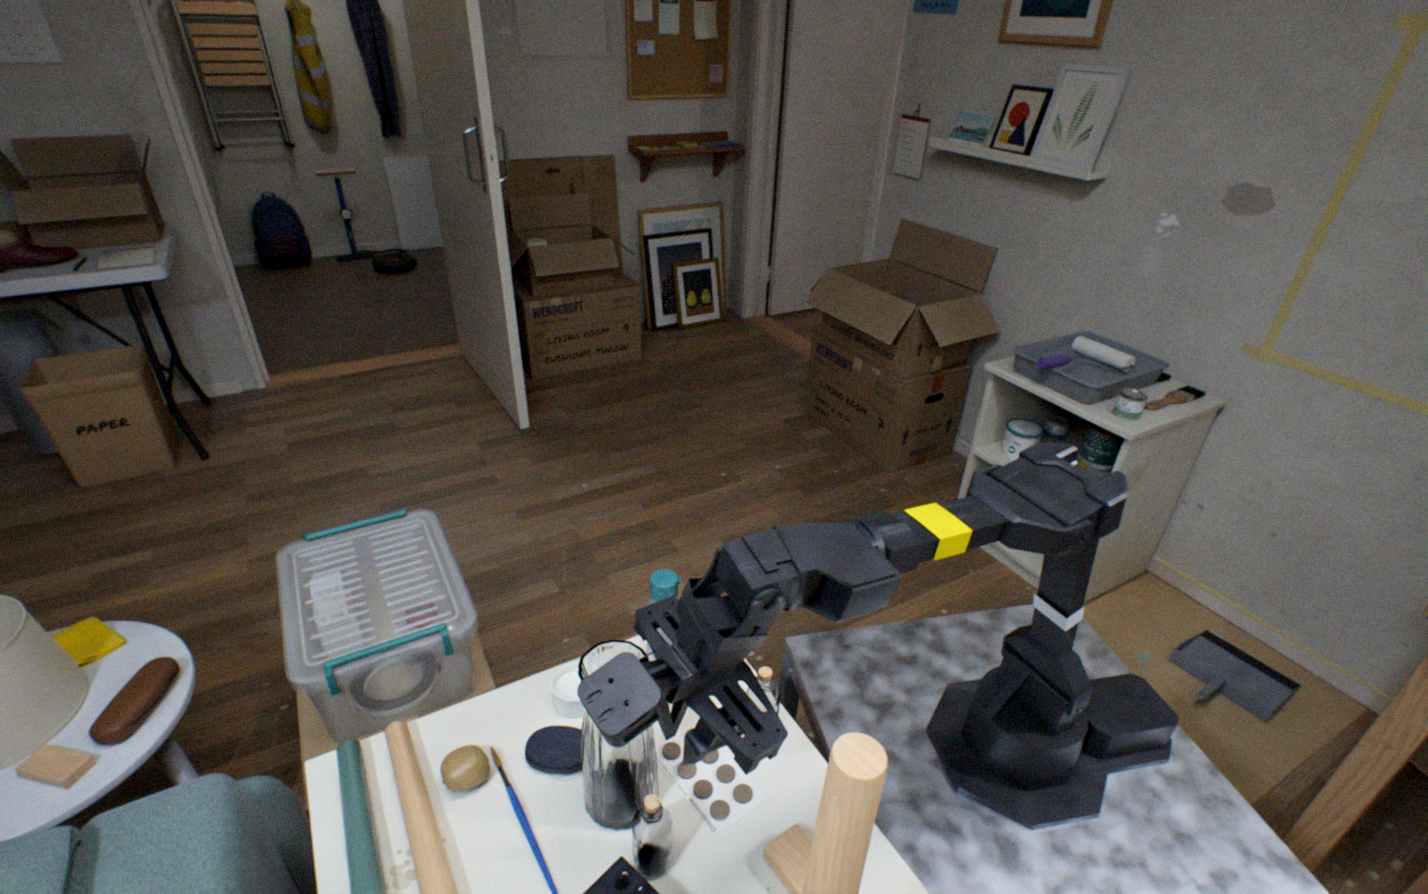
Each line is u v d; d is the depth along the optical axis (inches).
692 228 152.22
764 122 142.08
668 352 144.77
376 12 170.64
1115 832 32.03
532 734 32.59
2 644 47.05
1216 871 30.67
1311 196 67.88
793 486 104.91
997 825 32.14
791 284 161.64
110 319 111.40
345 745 31.54
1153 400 77.29
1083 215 87.72
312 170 182.01
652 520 96.92
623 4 126.43
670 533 94.63
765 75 137.58
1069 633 30.04
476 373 133.95
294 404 121.67
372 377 131.26
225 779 30.44
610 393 128.58
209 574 85.35
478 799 30.60
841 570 19.67
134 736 44.11
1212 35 71.69
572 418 120.35
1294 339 71.79
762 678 31.76
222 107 167.56
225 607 80.82
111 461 99.45
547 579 86.33
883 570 19.99
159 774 63.30
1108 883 30.11
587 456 110.28
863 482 106.36
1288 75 67.21
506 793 30.87
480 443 112.63
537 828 29.60
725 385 132.70
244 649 75.70
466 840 29.09
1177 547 87.40
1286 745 69.24
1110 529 24.61
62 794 40.79
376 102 177.79
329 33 170.89
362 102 180.49
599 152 136.46
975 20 94.15
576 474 105.94
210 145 169.73
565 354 132.72
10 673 41.52
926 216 109.26
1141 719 34.70
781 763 32.50
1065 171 84.25
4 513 94.12
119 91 99.88
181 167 107.03
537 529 94.52
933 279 108.25
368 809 29.22
